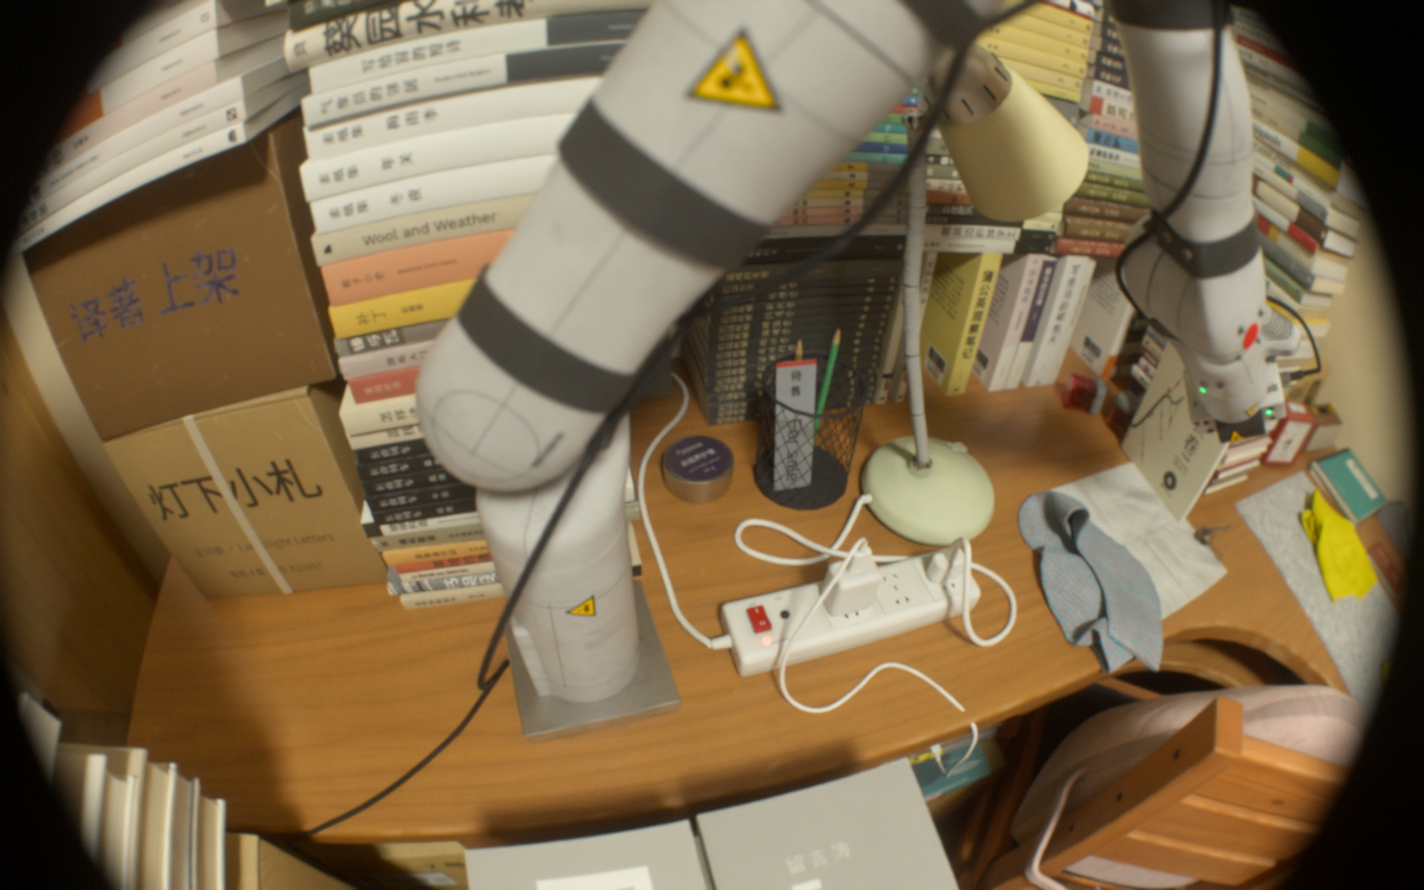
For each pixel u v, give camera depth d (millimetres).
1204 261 243
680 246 216
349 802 425
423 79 283
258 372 410
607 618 432
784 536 648
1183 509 644
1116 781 457
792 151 193
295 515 508
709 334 677
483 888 313
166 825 222
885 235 640
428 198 336
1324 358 767
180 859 223
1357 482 674
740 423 771
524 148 331
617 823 458
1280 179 448
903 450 681
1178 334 300
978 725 507
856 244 640
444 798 441
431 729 484
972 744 506
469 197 343
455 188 337
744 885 325
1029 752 781
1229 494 693
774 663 527
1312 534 619
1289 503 673
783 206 220
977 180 418
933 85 369
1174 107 194
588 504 373
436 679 520
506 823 432
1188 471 630
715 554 631
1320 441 745
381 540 507
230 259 346
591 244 222
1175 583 587
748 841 346
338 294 358
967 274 719
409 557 523
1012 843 684
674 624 572
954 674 531
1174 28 166
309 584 570
